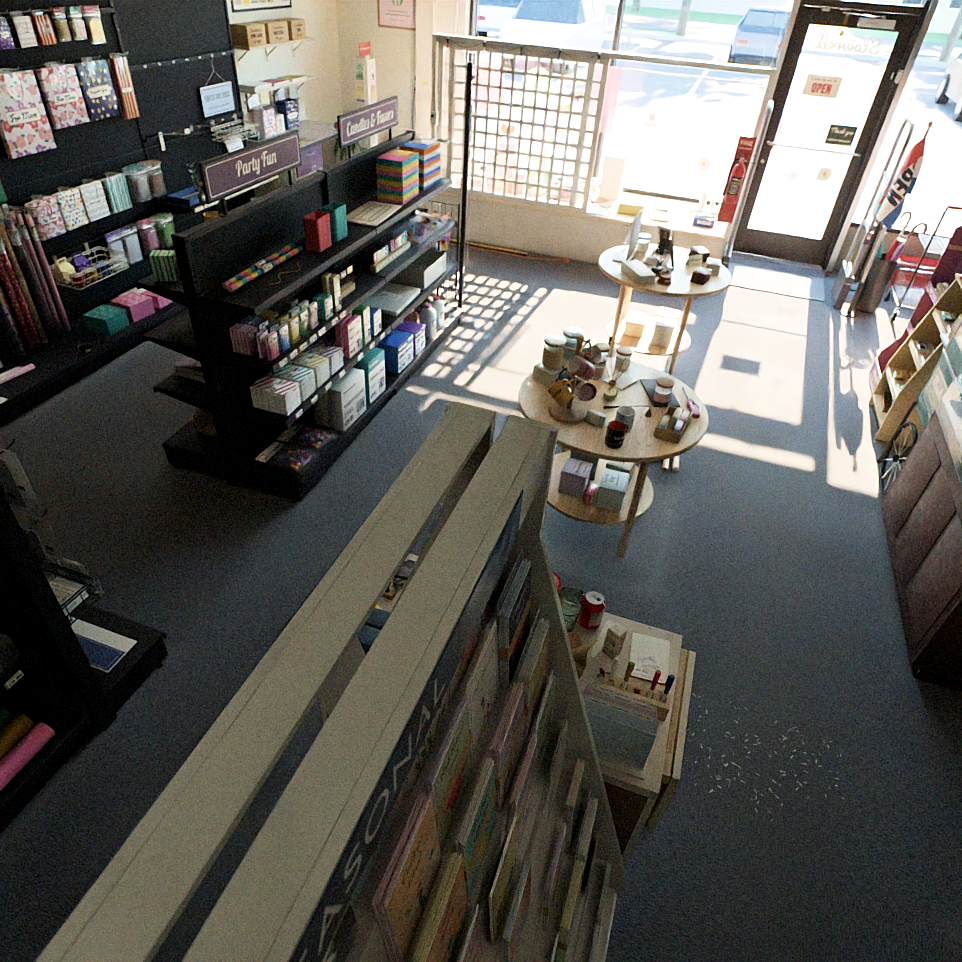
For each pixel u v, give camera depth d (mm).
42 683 2701
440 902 857
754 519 3738
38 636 2358
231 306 3005
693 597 3258
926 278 6223
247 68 5926
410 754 656
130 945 471
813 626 3157
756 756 2624
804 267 6896
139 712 2626
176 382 3542
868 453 4310
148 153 5055
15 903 2098
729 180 5747
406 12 6706
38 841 2242
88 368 4505
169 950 2025
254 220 3303
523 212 6602
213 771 571
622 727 1517
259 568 3249
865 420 4624
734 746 2653
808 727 2737
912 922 2196
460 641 748
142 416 4187
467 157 4664
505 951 1099
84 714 2607
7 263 3969
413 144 4425
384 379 4260
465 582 755
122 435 4022
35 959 463
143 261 5275
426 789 848
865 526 3744
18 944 2016
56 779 2405
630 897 2208
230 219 3113
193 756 580
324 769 578
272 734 600
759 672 2935
